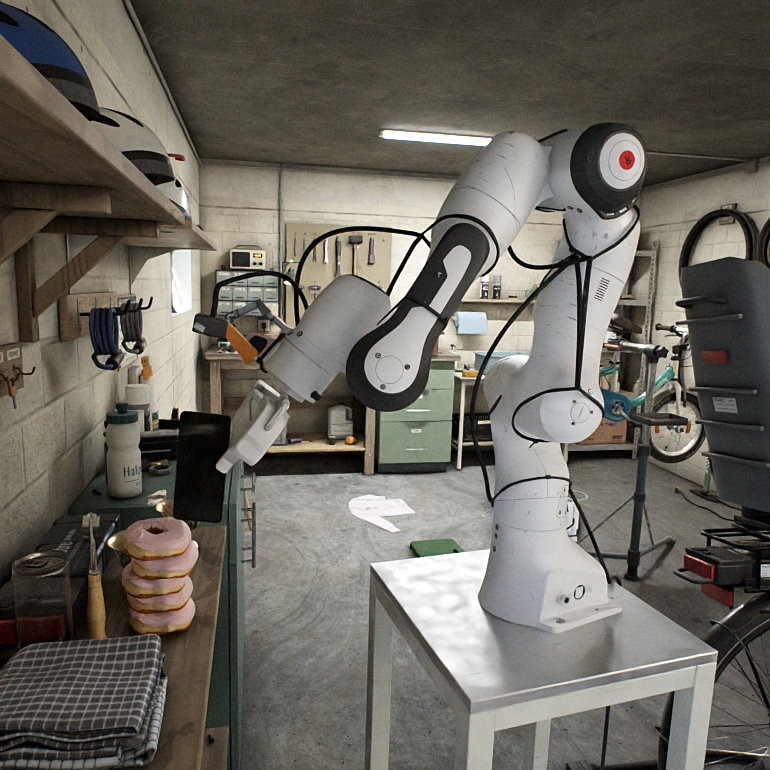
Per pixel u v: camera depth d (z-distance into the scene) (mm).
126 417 1406
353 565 3132
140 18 2179
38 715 619
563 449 4999
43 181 687
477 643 878
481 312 5117
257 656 2345
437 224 825
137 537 855
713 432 1467
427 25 2167
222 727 1365
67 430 1361
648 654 863
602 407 833
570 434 833
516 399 888
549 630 912
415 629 920
